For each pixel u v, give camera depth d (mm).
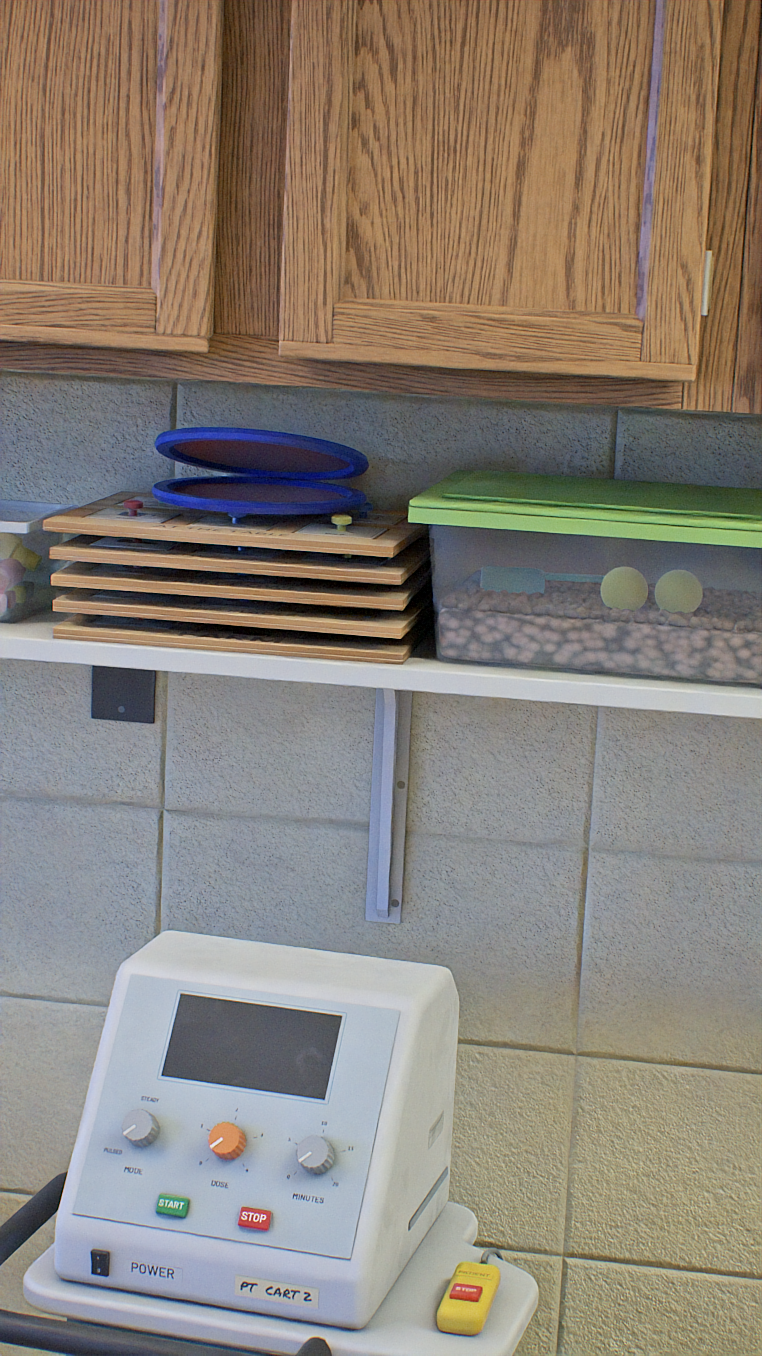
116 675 2357
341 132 1911
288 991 2079
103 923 2411
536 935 2339
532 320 1911
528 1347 2417
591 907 2325
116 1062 2081
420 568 2234
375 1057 2038
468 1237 2181
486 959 2352
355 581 2059
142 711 2359
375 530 2133
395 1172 2018
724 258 1897
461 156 1904
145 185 1949
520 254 1910
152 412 2309
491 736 2311
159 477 2320
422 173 1911
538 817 2318
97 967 2421
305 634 2140
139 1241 2017
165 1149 2040
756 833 2286
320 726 2338
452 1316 1982
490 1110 2379
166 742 2366
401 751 2324
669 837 2300
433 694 2313
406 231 1921
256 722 2348
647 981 2329
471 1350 1961
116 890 2403
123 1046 2086
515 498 2043
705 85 1857
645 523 2005
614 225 1894
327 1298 1978
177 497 2133
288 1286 1985
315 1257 1980
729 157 1883
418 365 1933
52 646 2104
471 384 1948
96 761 2382
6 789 2403
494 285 1917
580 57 1875
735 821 2287
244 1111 2041
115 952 2415
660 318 1894
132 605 2104
